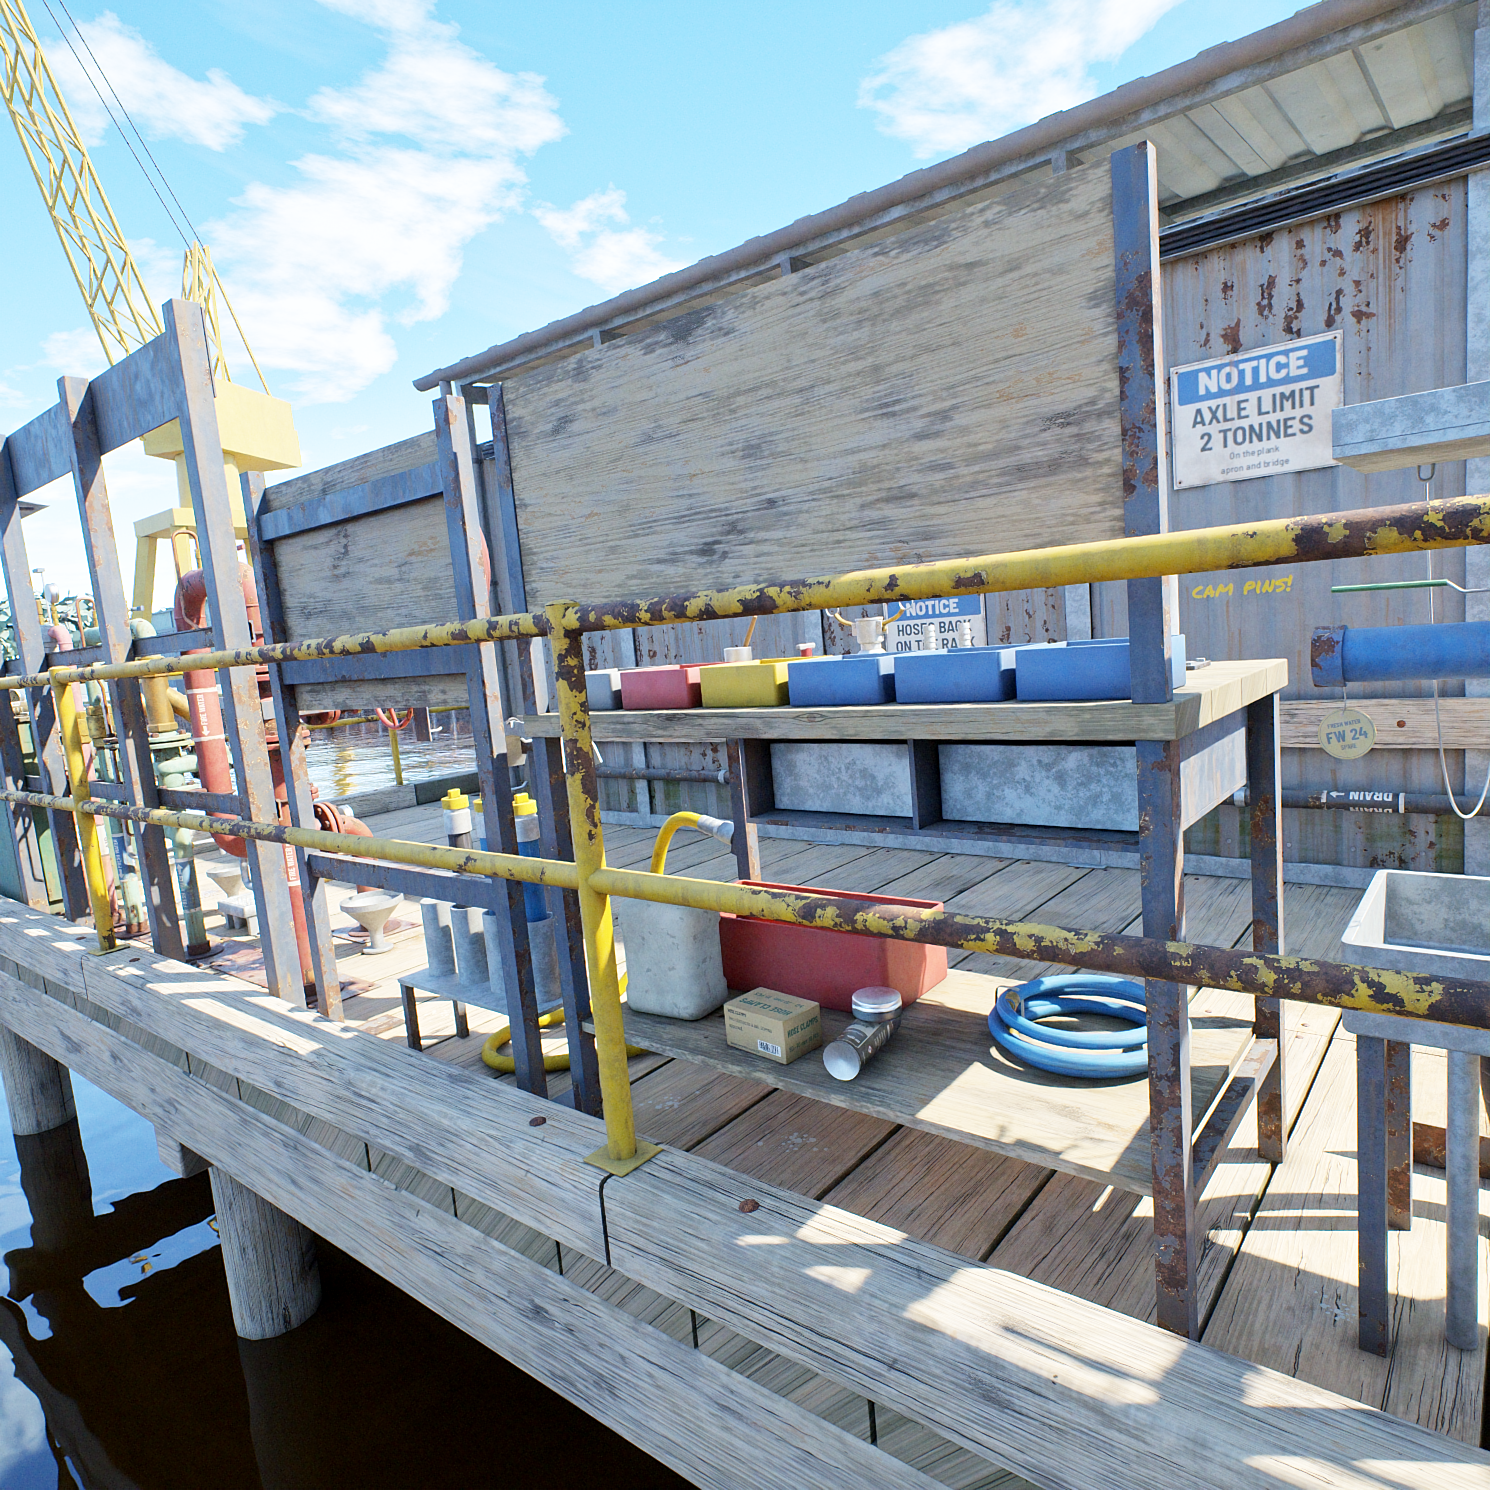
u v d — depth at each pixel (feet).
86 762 13.075
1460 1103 4.003
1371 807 9.885
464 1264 6.137
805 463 4.603
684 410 5.019
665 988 6.320
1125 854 11.834
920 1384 3.951
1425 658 3.353
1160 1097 4.011
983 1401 3.766
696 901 4.591
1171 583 5.209
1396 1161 4.893
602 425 5.405
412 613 6.865
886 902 6.860
